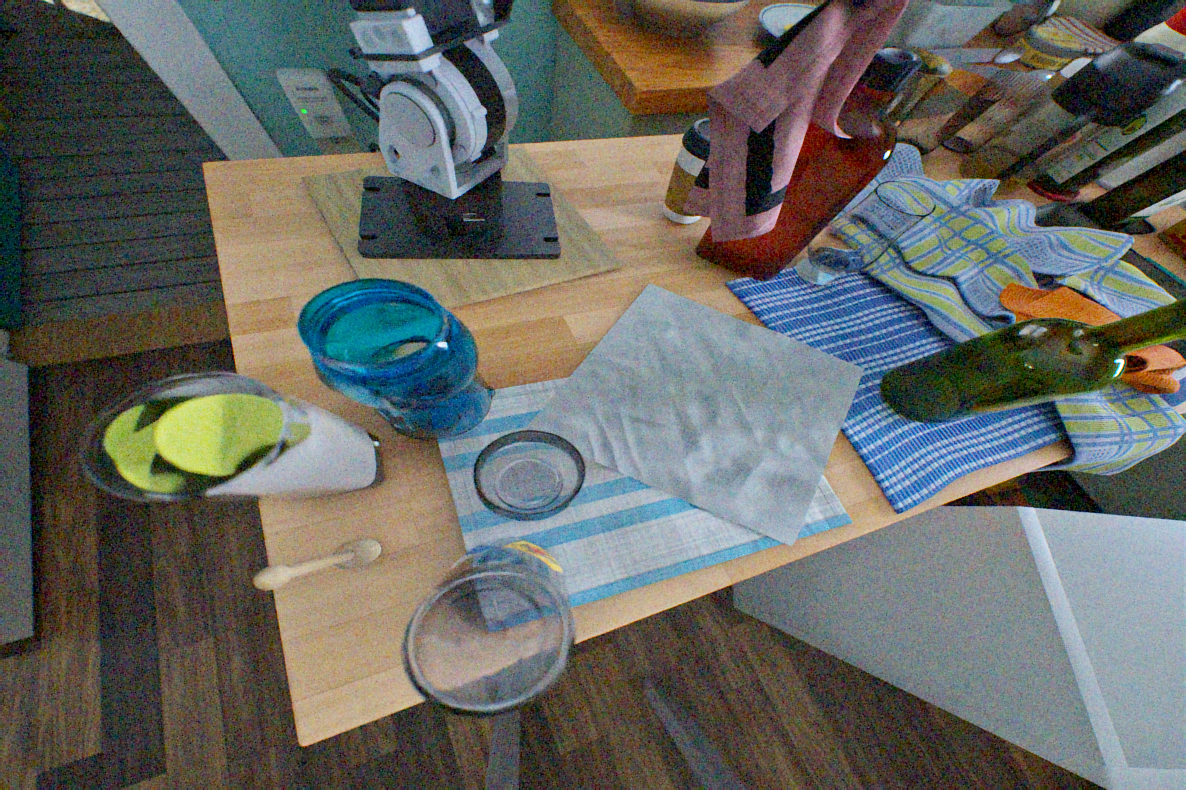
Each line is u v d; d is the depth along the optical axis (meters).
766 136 0.260
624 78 0.530
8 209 1.269
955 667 0.541
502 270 0.379
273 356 0.322
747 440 0.342
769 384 0.370
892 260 0.453
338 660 0.245
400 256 0.365
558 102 0.761
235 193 0.387
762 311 0.409
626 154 0.494
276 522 0.272
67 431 1.061
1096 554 0.494
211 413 0.165
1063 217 0.533
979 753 1.027
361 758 0.866
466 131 0.264
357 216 0.383
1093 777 0.401
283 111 0.676
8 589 0.863
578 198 0.449
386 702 0.239
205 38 0.561
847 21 0.208
